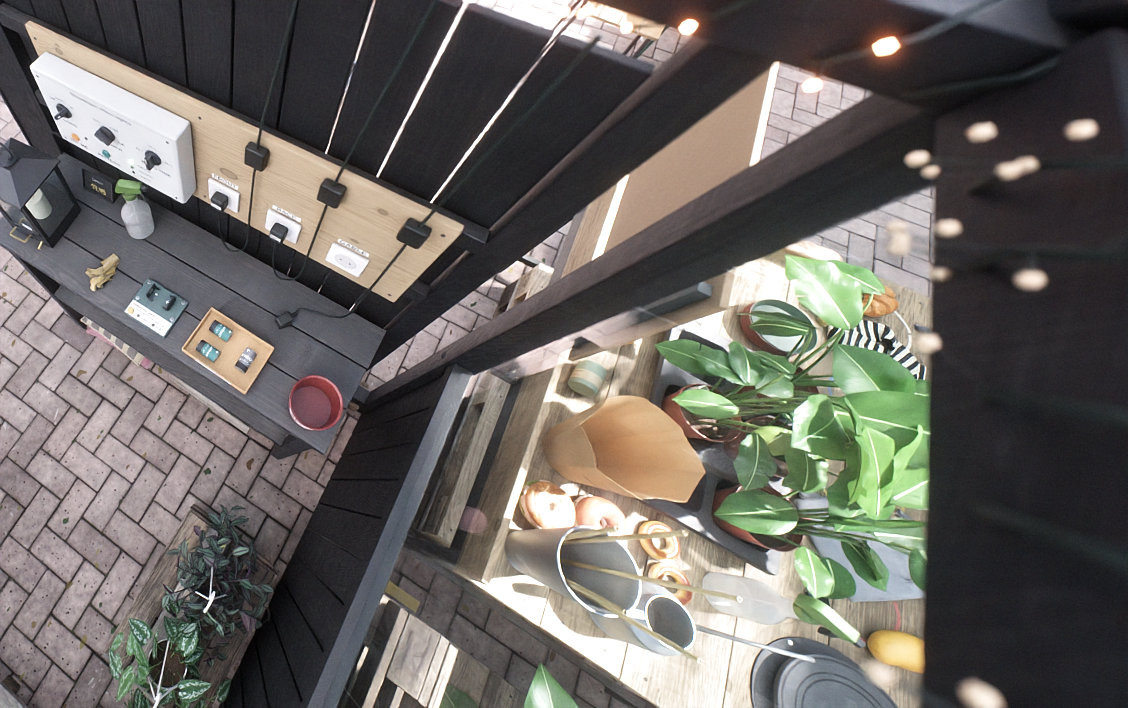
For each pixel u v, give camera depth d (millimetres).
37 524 1989
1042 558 232
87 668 1780
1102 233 272
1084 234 278
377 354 1510
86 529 1975
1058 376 259
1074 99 316
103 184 1486
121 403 2186
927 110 401
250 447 2085
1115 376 241
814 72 421
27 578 1909
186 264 1422
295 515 1967
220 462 2063
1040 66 342
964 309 312
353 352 1289
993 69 364
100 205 1521
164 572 1650
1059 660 214
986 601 241
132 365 2259
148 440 2113
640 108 531
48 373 2258
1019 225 308
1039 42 343
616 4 461
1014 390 271
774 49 424
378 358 1531
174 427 2133
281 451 1743
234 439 2101
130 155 1156
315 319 1333
